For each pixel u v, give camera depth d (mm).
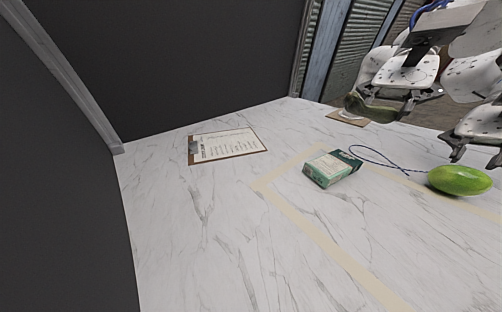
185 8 577
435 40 327
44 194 177
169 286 276
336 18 2364
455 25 299
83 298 163
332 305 260
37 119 244
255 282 278
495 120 439
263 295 265
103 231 249
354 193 440
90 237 212
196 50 657
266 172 507
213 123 813
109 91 548
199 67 695
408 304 268
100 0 462
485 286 297
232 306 255
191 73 685
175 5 557
